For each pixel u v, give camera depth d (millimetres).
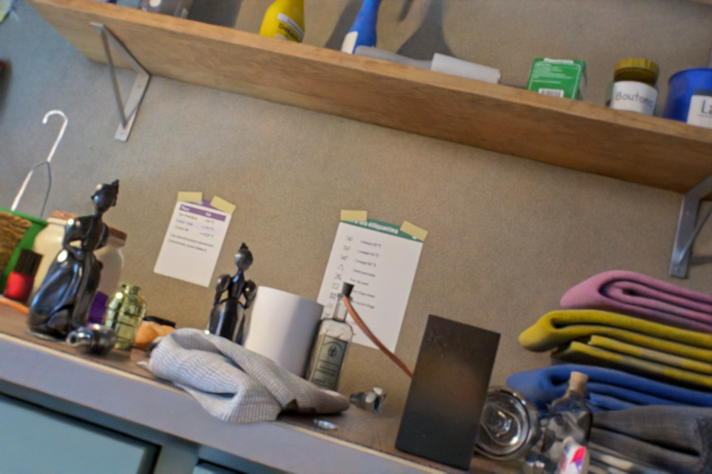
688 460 471
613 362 816
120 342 639
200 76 1195
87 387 475
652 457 519
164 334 721
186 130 1230
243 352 496
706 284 1060
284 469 446
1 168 1259
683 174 1015
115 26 1079
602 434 623
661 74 1145
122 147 1238
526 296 1089
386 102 1069
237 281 788
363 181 1167
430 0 1229
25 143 1265
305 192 1175
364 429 561
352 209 1158
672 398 789
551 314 830
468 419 476
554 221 1111
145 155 1229
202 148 1218
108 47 1131
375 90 1034
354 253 1139
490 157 1149
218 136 1219
